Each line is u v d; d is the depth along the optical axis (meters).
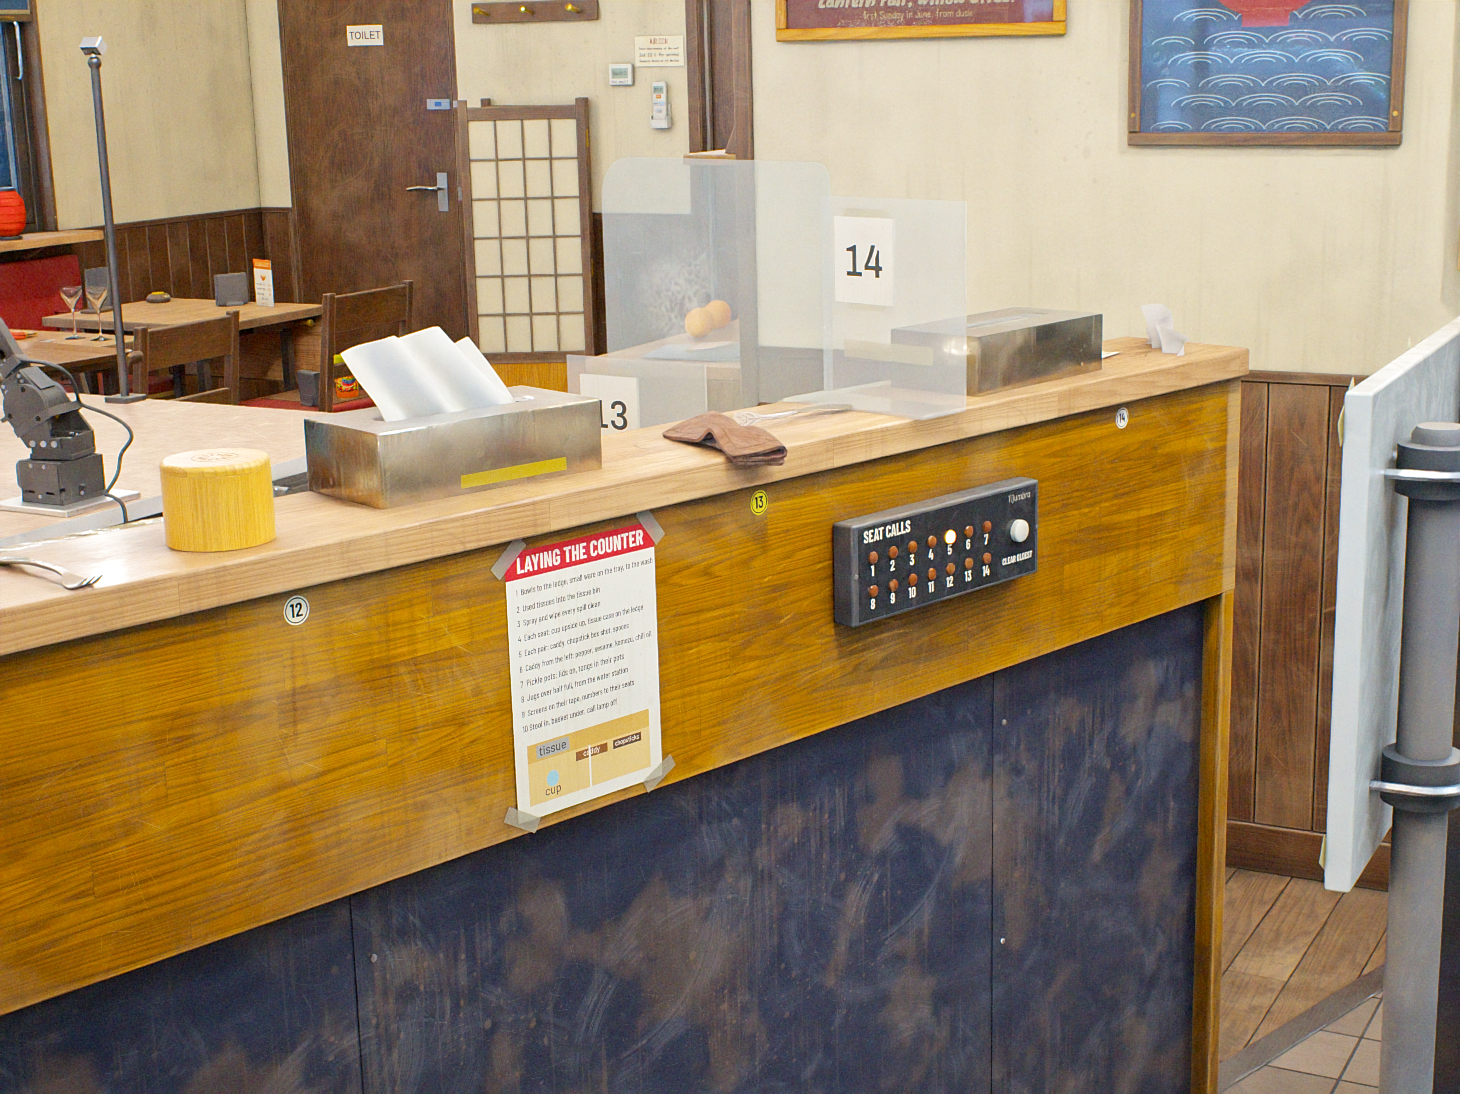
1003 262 3.898
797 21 3.976
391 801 1.886
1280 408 3.718
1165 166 3.721
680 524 2.086
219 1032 1.831
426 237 7.948
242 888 1.789
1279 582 3.786
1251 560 3.802
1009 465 2.441
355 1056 1.939
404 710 1.881
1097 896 2.755
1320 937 3.629
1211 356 2.680
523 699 1.976
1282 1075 3.153
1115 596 2.630
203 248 8.019
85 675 1.657
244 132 8.162
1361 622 1.093
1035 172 3.833
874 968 2.452
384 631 1.853
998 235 3.891
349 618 1.825
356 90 7.951
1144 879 2.828
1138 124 3.711
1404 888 1.165
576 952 2.115
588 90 7.491
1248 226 3.676
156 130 7.748
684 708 2.128
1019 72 3.806
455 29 7.692
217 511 1.746
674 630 2.102
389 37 7.832
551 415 2.007
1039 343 2.485
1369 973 3.478
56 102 7.316
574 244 7.552
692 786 2.196
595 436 2.046
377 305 6.530
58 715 1.646
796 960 2.353
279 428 4.058
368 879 1.881
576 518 1.974
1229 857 3.937
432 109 7.813
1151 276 3.775
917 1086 2.544
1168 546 2.696
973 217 3.906
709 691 2.149
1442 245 3.534
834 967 2.401
